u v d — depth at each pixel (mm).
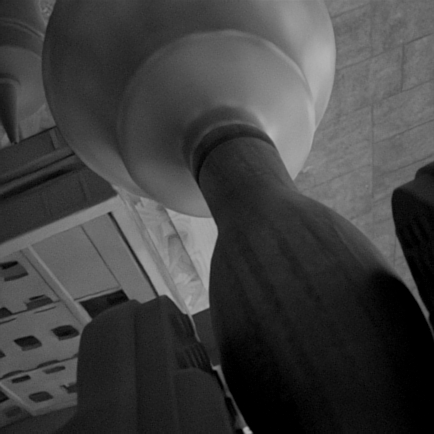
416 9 1970
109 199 508
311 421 70
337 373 71
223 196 118
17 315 614
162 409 55
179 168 153
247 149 127
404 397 69
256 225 95
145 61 150
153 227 705
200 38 148
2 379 704
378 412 67
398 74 2156
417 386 70
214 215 121
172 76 148
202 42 147
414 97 2267
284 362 75
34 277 578
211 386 59
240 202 109
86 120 190
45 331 650
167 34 154
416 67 2159
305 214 94
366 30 1968
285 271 83
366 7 1902
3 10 300
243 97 147
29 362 692
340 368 71
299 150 160
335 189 2510
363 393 69
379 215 2748
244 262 89
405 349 73
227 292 89
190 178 154
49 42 190
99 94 175
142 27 164
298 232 89
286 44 165
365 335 73
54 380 734
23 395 748
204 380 59
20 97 309
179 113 148
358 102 2192
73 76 187
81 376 68
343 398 69
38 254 553
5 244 506
